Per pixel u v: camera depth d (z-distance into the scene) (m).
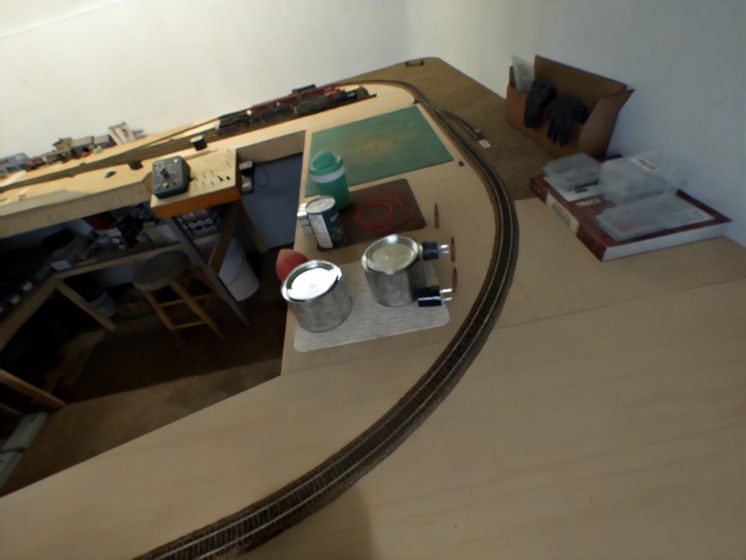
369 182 0.940
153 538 0.399
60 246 2.356
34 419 1.942
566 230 0.619
